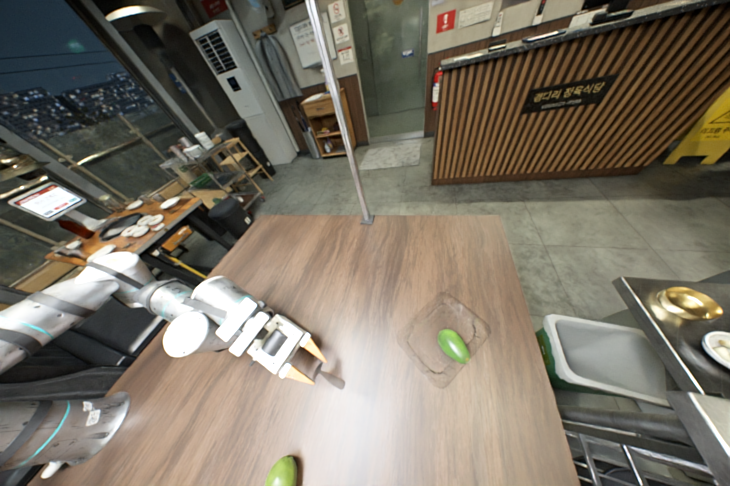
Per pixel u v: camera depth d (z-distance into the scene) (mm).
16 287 2447
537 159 1705
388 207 2086
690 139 1494
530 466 332
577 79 1258
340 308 611
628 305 413
